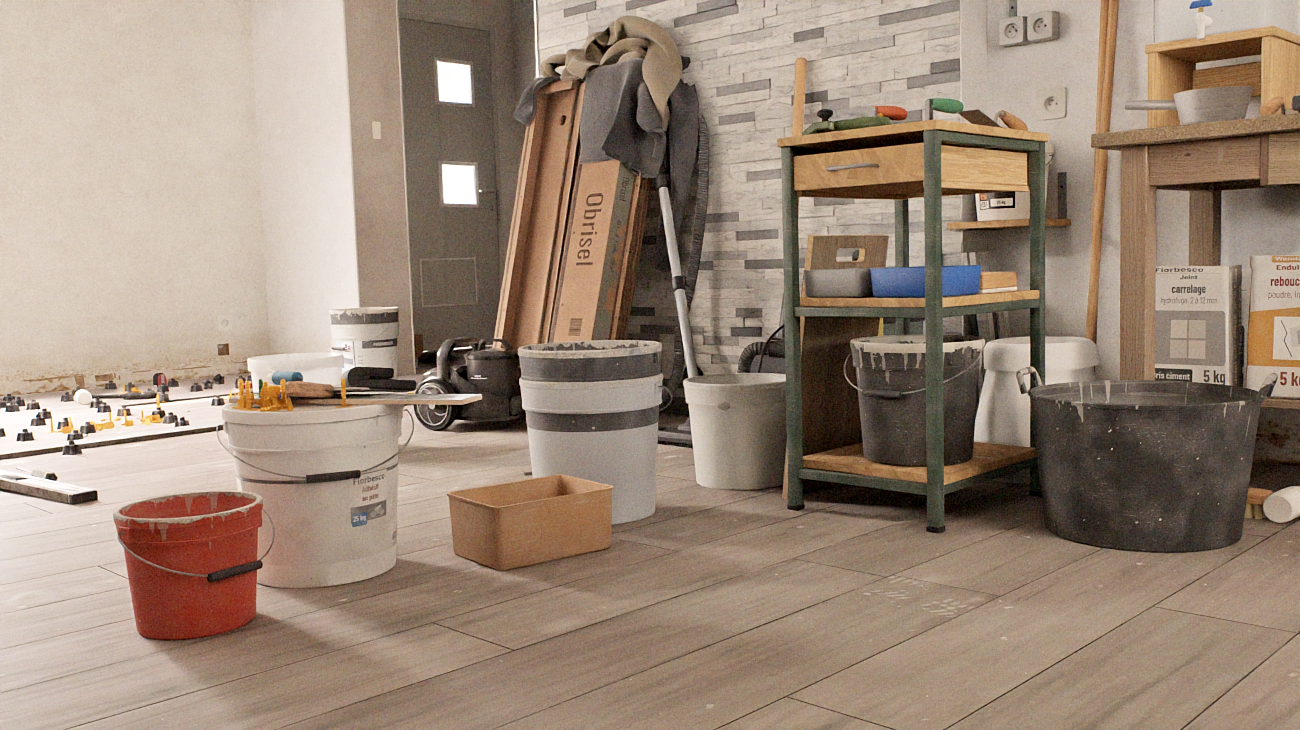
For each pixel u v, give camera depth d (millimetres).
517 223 4263
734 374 2966
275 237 6341
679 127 3870
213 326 6253
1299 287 2403
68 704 1495
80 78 5718
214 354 6263
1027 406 2666
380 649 1674
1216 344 2528
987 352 2742
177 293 6106
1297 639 1599
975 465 2377
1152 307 2576
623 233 3922
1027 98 3254
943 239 3319
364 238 5807
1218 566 1973
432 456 3379
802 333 2555
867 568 2028
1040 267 2529
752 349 3275
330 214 5919
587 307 3892
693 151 3852
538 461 2457
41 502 2859
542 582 2002
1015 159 2486
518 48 7801
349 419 1984
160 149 6012
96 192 5794
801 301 2482
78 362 5765
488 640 1700
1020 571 1980
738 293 3868
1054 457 2176
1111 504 2090
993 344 2742
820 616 1766
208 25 6167
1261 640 1599
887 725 1349
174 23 6038
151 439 3907
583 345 2659
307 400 2070
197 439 3876
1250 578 1897
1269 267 2441
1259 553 2048
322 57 5846
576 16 4306
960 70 3232
